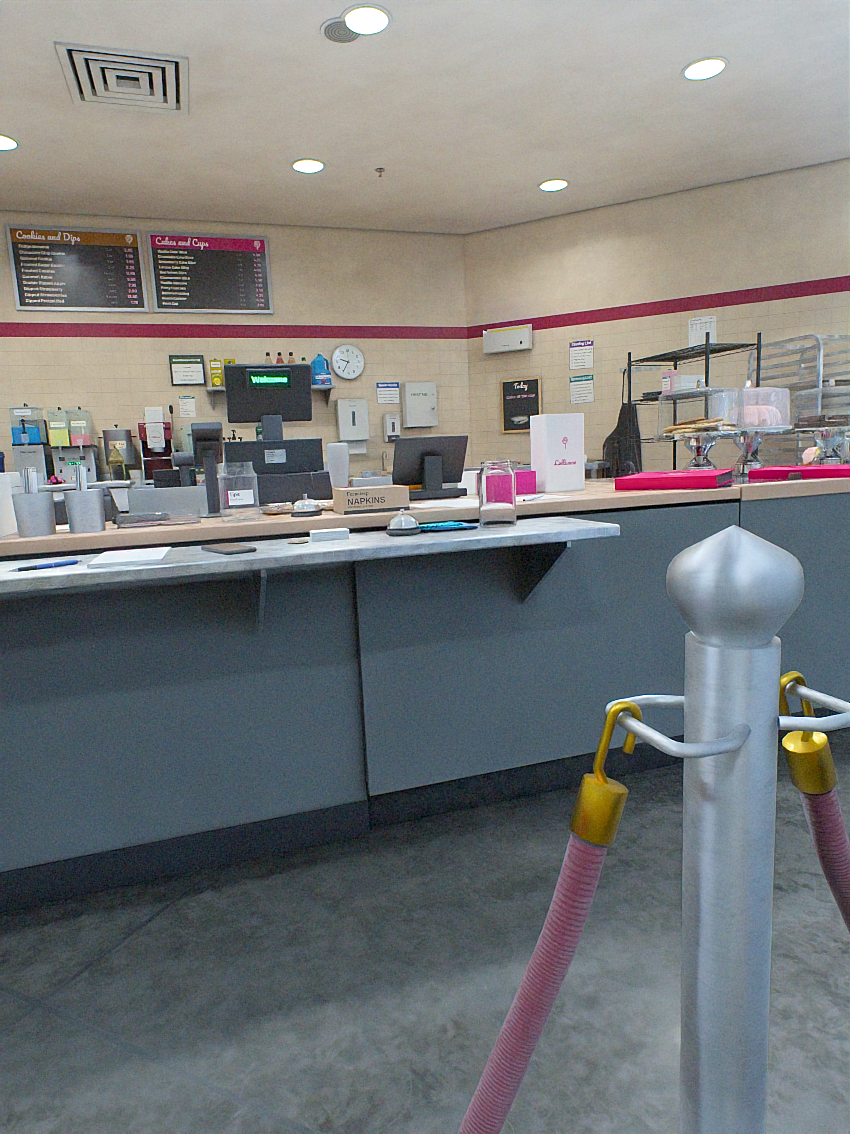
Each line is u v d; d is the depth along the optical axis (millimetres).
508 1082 407
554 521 1878
